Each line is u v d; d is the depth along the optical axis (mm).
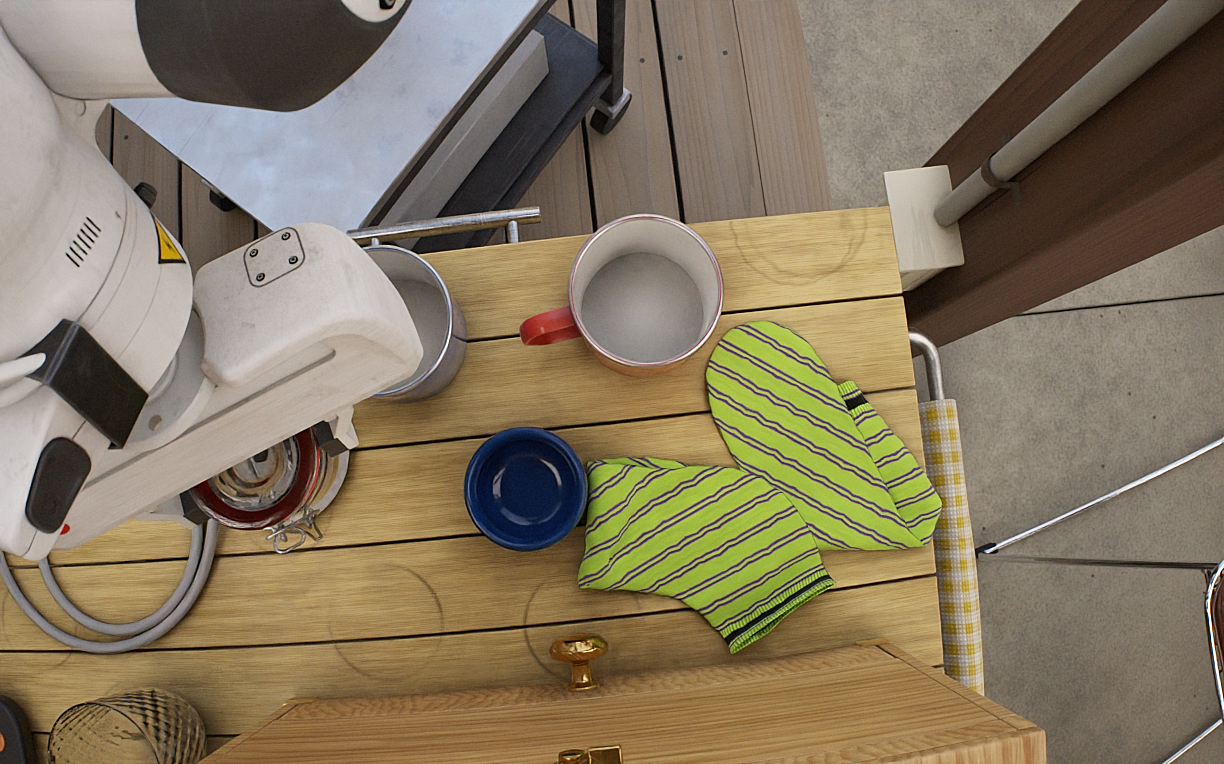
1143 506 1346
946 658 652
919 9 1419
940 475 658
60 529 291
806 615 598
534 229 1376
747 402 607
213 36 223
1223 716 870
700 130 1390
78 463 291
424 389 565
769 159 1387
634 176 1383
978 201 637
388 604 599
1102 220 496
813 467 601
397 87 803
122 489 382
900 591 599
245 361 341
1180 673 1320
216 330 349
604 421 610
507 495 594
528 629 598
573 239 620
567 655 547
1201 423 1357
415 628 598
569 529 555
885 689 462
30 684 592
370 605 599
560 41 1174
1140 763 1307
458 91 803
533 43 1069
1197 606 1330
